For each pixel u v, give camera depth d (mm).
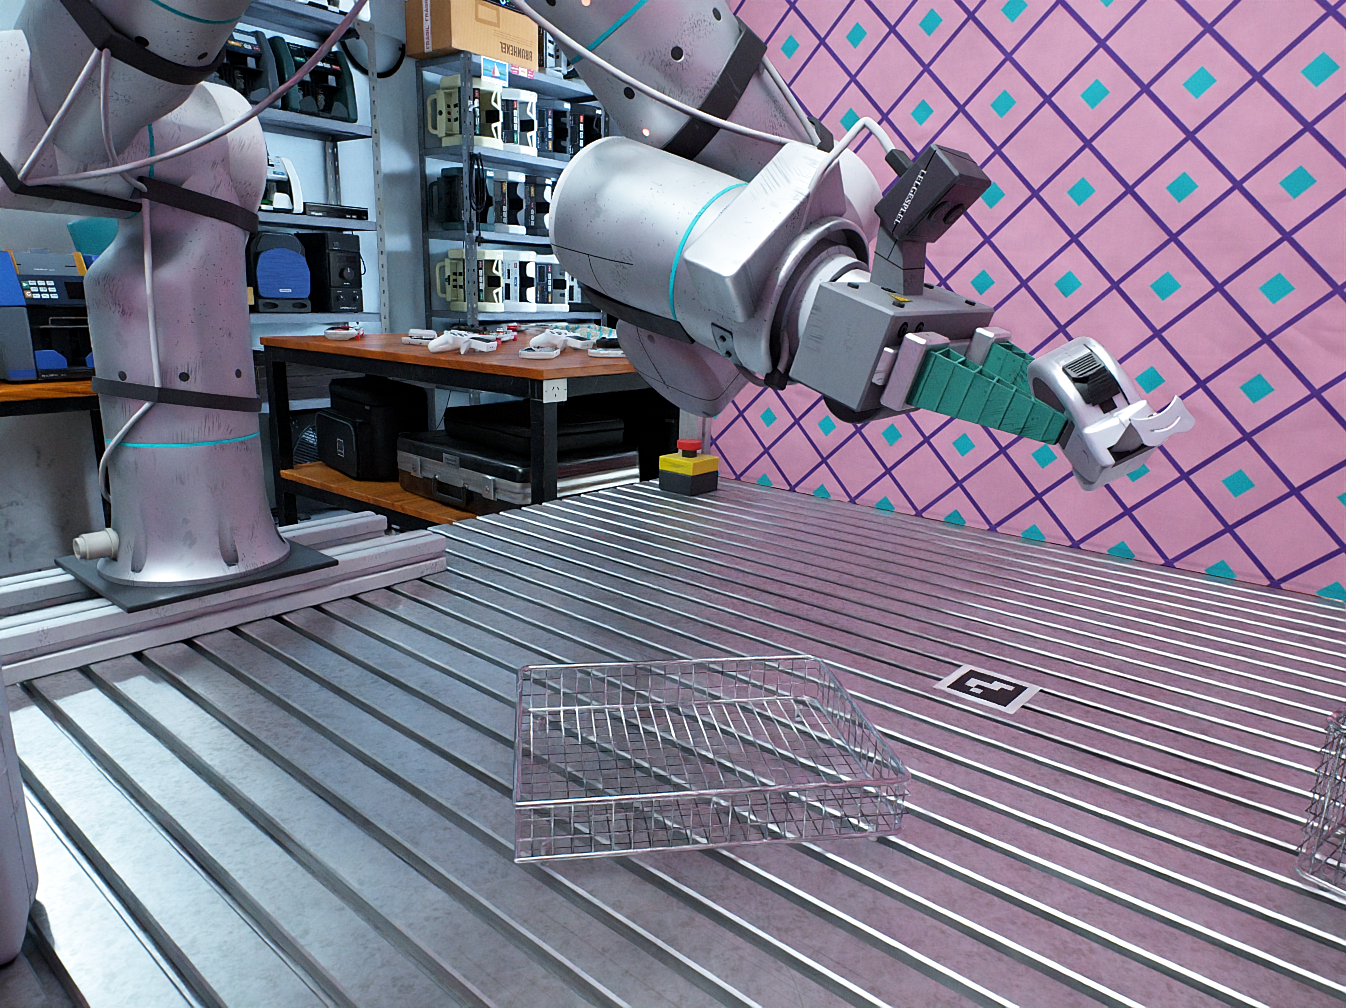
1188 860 503
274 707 646
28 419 2924
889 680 724
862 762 596
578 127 4238
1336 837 537
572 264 568
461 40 3587
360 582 880
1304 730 663
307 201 3542
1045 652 793
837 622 848
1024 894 470
